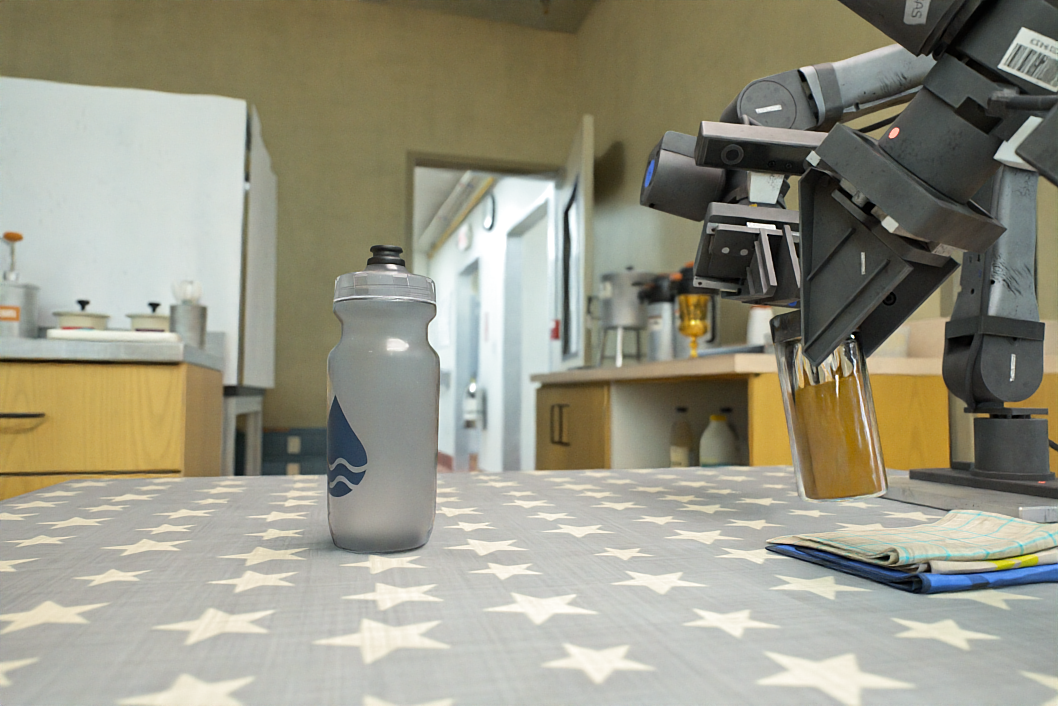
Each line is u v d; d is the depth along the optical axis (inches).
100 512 23.83
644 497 28.34
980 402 27.94
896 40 14.73
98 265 73.56
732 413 96.30
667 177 25.63
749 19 103.04
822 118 26.41
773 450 62.65
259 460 105.33
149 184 74.88
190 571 16.00
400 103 161.55
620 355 112.35
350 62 158.92
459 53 165.96
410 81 162.44
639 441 92.35
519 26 170.39
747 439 96.73
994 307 26.45
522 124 169.32
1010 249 26.73
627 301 113.12
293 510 24.63
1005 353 26.42
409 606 13.49
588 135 135.45
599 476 35.75
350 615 12.90
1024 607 13.46
